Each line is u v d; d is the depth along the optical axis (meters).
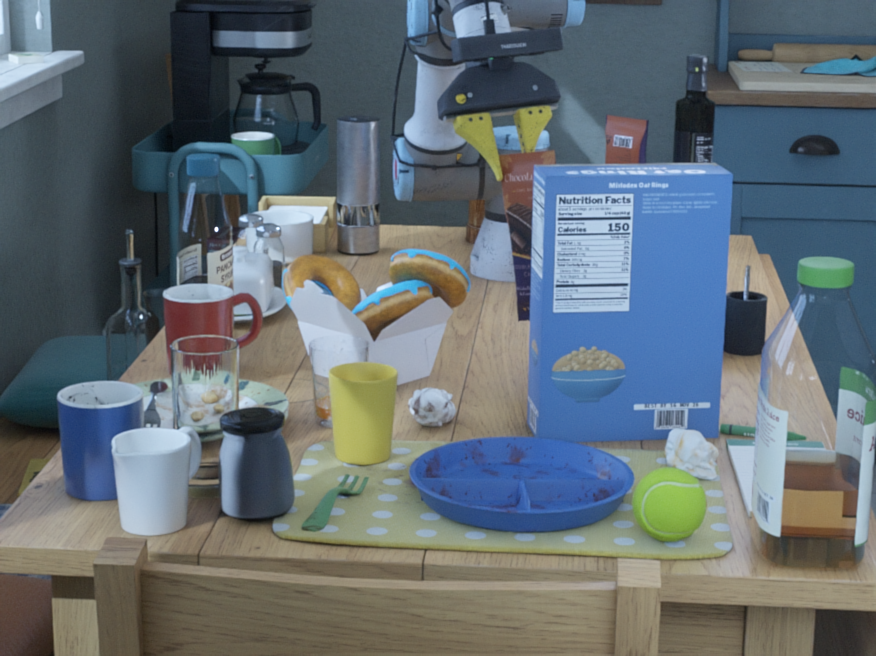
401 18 4.294
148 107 3.968
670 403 1.959
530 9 2.258
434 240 2.887
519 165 2.133
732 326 2.281
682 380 1.954
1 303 3.002
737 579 1.616
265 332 2.359
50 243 3.268
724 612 1.692
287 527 1.703
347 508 1.753
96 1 3.520
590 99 4.309
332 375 1.856
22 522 1.715
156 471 1.666
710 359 1.952
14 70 3.000
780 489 1.613
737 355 2.285
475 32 2.147
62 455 1.781
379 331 2.139
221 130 3.731
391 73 4.329
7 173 3.010
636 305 1.926
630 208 1.897
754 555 1.661
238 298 2.177
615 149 2.832
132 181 3.849
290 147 3.695
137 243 3.910
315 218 2.879
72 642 1.743
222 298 2.141
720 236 1.918
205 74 3.607
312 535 1.682
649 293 1.924
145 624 1.270
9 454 2.769
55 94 3.226
